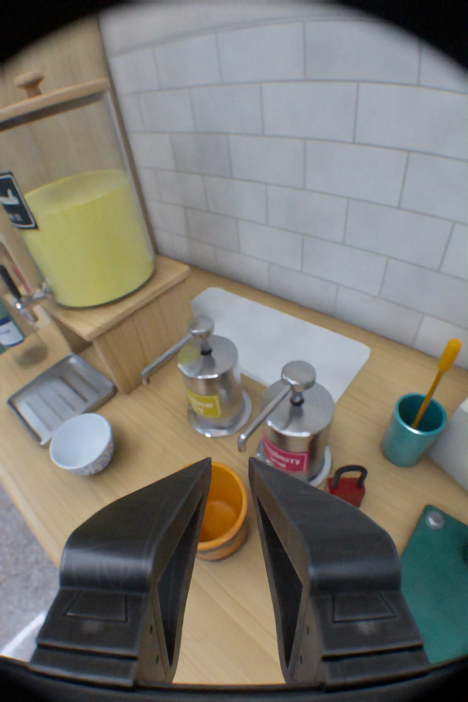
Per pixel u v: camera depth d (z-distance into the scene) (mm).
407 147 373
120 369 517
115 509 81
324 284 596
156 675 63
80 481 453
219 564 363
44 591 1136
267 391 371
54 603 58
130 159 727
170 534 76
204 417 466
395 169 400
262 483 109
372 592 61
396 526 367
